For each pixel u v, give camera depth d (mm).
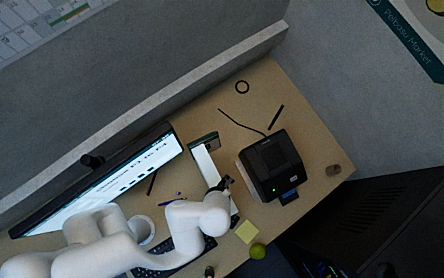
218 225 553
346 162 1128
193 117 1113
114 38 514
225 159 1086
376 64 705
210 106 1129
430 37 520
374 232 644
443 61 525
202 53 826
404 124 736
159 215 1016
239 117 1130
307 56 978
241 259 1006
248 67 1185
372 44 675
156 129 663
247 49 913
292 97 1171
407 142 764
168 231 1006
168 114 1100
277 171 941
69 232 599
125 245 467
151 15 527
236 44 915
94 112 706
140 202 1020
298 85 1166
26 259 432
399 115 735
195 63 857
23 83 444
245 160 984
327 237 832
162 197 1032
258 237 1030
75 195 611
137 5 476
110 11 445
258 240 1027
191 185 1052
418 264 564
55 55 443
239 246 1016
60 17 384
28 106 501
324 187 1096
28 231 593
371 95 798
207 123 1112
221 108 1132
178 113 1111
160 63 720
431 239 580
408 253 568
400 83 667
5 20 333
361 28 675
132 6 470
